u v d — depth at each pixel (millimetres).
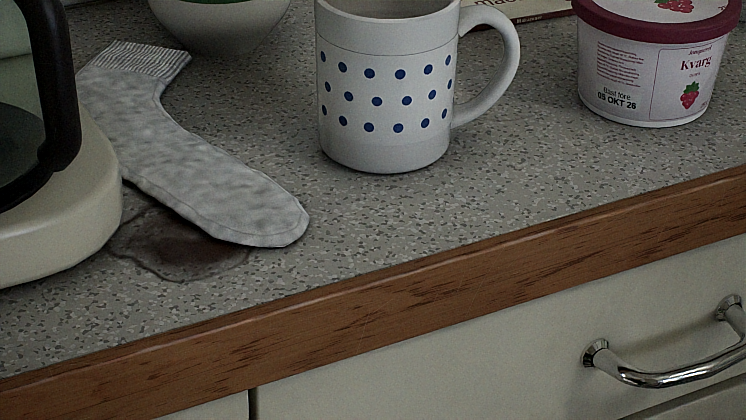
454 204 766
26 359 648
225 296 692
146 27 945
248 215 739
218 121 838
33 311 679
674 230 793
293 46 925
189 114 845
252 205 747
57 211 680
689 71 819
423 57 751
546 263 756
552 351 817
